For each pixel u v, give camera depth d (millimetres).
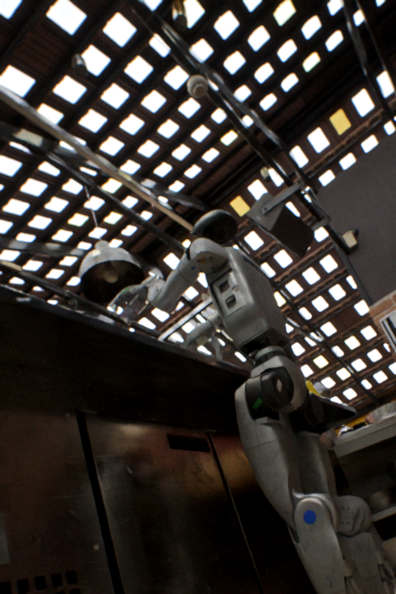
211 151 4597
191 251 1287
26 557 825
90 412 1120
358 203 4987
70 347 1027
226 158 4794
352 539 1191
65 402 1071
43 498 907
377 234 4816
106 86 3051
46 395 1039
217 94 3084
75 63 2620
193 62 2879
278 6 3237
